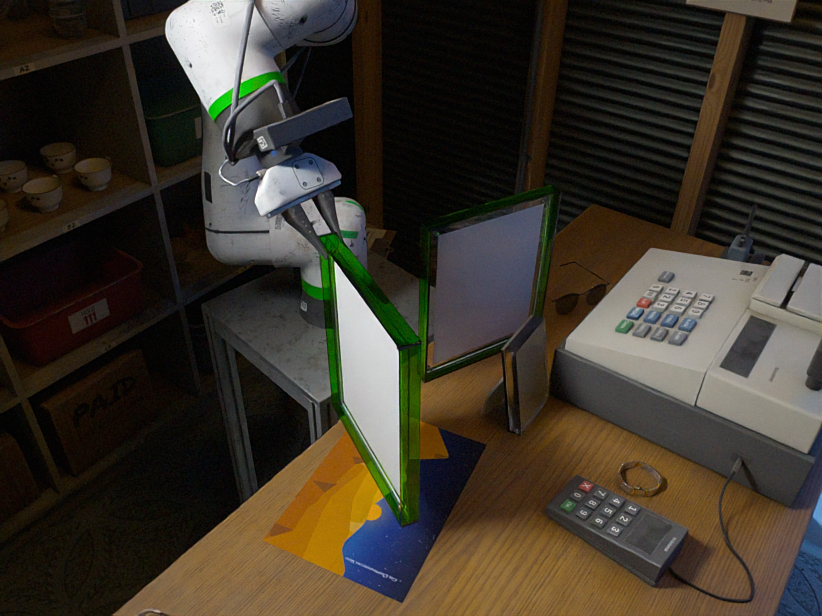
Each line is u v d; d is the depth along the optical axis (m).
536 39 1.784
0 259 1.617
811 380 0.980
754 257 1.477
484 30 1.985
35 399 1.930
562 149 2.022
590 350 1.122
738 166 1.748
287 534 0.983
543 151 2.018
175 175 1.931
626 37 1.760
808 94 1.581
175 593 0.909
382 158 2.444
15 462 1.893
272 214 0.892
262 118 0.867
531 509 1.024
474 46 2.035
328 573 0.937
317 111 0.849
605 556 0.964
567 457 1.103
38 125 2.022
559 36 1.834
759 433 1.013
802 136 1.628
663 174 1.870
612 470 1.083
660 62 1.744
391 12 2.143
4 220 1.665
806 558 2.026
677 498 1.043
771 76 1.608
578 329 1.157
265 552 0.960
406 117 2.301
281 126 0.817
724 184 1.791
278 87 0.825
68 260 2.095
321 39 1.150
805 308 1.089
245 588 0.917
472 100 2.124
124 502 2.144
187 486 2.196
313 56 2.423
